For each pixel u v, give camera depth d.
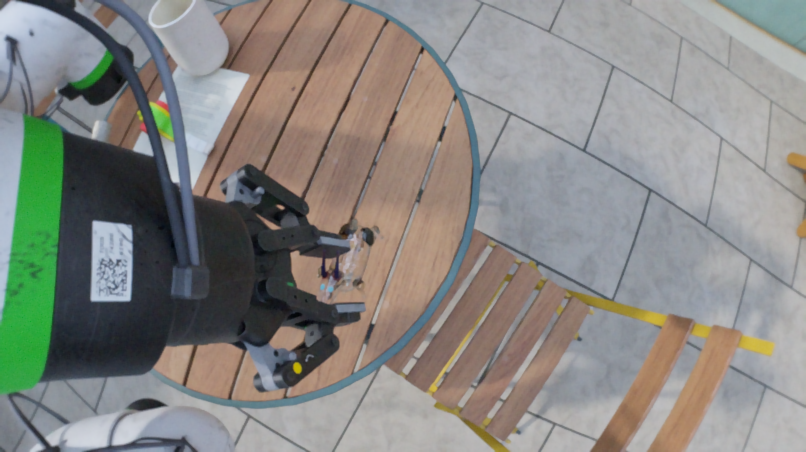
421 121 0.661
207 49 0.618
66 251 0.094
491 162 1.417
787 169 1.409
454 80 0.679
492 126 1.445
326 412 1.249
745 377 1.223
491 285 0.875
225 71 0.692
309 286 0.608
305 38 0.702
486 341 0.851
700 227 1.357
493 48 1.519
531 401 0.821
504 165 1.414
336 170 0.646
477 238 0.897
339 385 0.579
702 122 1.456
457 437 1.226
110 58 0.633
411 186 0.638
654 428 1.203
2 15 0.454
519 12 1.562
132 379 1.264
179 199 0.150
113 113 0.684
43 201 0.087
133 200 0.122
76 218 0.098
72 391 1.245
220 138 0.662
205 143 0.656
